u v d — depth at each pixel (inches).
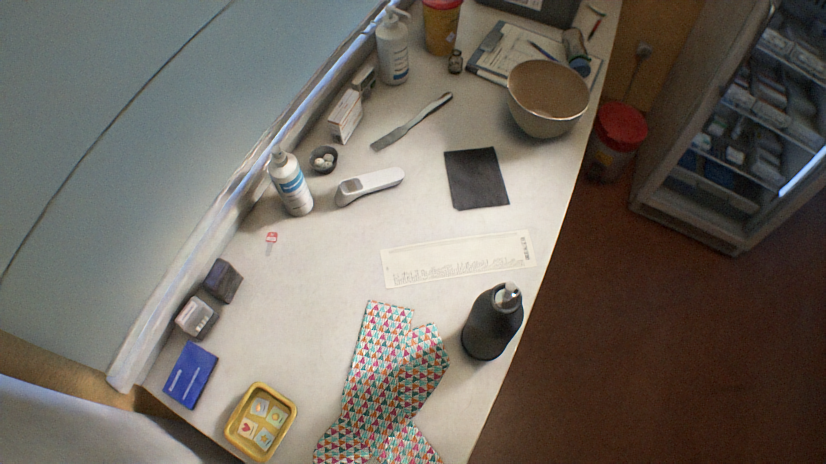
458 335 29.59
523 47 43.07
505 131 37.83
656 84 74.64
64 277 18.67
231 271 29.71
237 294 31.24
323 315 30.44
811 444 49.89
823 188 74.47
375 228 33.60
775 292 63.83
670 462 52.47
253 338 29.66
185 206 26.65
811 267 65.60
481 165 35.92
